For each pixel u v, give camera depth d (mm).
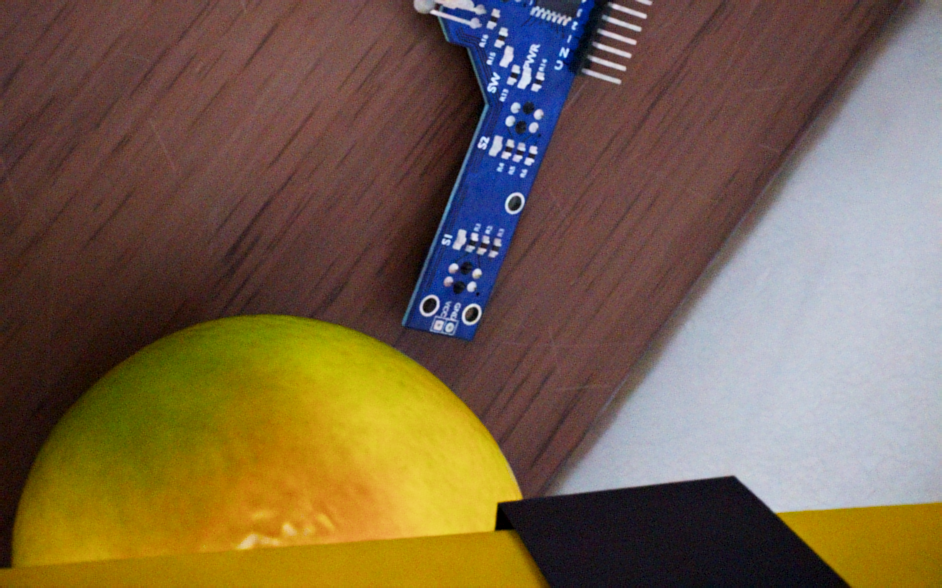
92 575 103
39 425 396
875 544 100
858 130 489
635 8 443
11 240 383
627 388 487
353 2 406
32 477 367
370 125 416
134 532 342
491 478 357
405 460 347
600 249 456
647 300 467
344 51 408
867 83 495
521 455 461
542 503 106
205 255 405
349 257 422
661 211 462
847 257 473
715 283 489
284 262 415
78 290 393
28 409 394
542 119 429
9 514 398
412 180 425
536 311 452
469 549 103
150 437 349
